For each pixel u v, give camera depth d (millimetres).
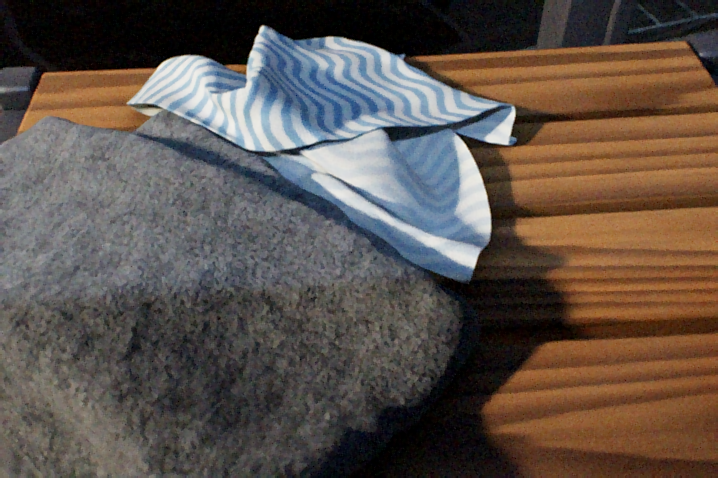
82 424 267
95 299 288
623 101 445
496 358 316
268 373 284
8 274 313
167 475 239
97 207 340
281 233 315
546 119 444
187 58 422
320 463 241
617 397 302
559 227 371
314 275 307
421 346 293
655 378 308
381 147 370
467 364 314
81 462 276
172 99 404
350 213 350
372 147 370
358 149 369
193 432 251
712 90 451
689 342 321
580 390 305
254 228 316
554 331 334
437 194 386
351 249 309
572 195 388
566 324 331
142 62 1281
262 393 275
